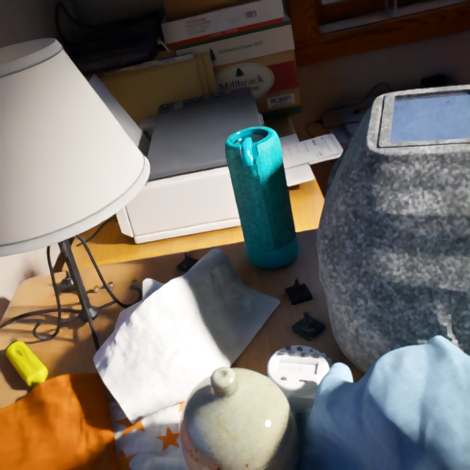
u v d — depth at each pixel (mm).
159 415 560
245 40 1446
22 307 801
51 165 550
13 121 544
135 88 1486
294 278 712
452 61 1707
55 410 582
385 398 381
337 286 532
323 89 1768
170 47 1468
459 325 478
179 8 1440
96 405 582
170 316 601
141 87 1484
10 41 1168
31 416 593
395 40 1677
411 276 489
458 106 552
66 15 1623
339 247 527
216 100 1334
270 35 1437
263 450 424
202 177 1028
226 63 1472
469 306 472
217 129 1157
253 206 708
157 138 1195
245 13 1414
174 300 612
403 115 564
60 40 1516
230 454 424
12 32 1188
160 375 563
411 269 489
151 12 1620
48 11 1463
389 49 1707
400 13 1692
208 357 589
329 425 417
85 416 573
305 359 547
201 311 624
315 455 445
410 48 1701
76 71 610
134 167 618
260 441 426
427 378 386
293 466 444
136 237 1088
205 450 433
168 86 1474
